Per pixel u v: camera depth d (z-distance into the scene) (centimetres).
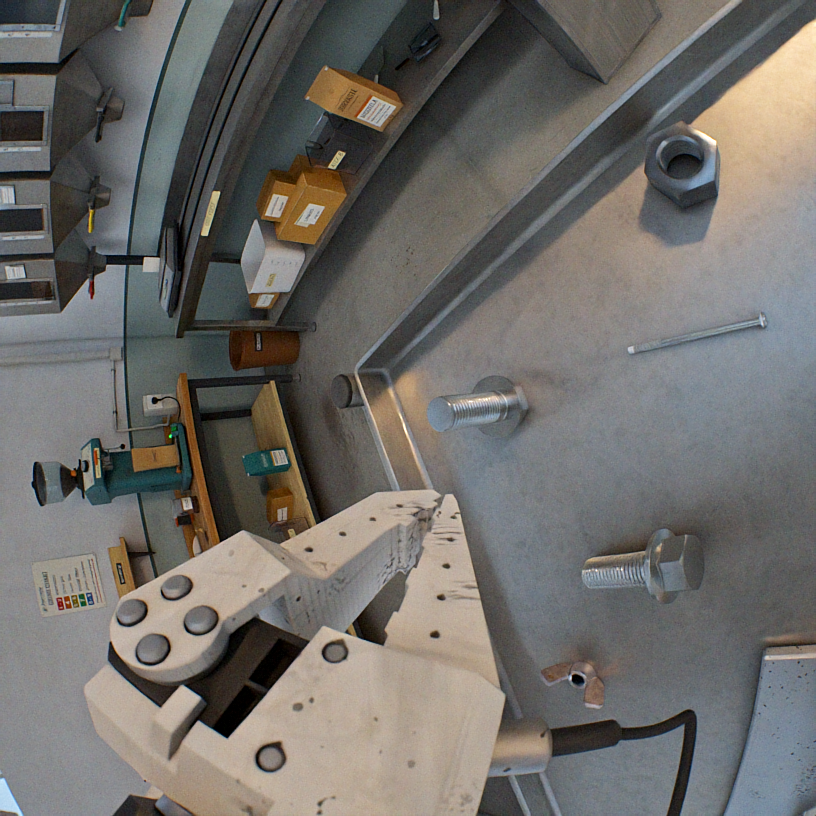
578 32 60.3
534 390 18.9
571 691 17.3
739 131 9.1
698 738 11.0
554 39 68.9
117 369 209.7
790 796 5.4
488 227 17.1
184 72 97.6
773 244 9.4
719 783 9.2
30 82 47.4
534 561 19.4
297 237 148.0
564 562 18.0
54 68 51.2
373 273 167.3
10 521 132.6
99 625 141.2
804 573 8.8
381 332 166.2
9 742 74.7
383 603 184.0
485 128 112.3
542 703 18.8
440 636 6.3
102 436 187.6
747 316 10.7
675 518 13.6
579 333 16.7
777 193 8.7
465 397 16.9
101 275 167.5
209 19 81.9
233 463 232.6
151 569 173.5
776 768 6.7
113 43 71.6
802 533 9.1
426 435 25.3
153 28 74.8
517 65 96.9
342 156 118.5
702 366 12.5
